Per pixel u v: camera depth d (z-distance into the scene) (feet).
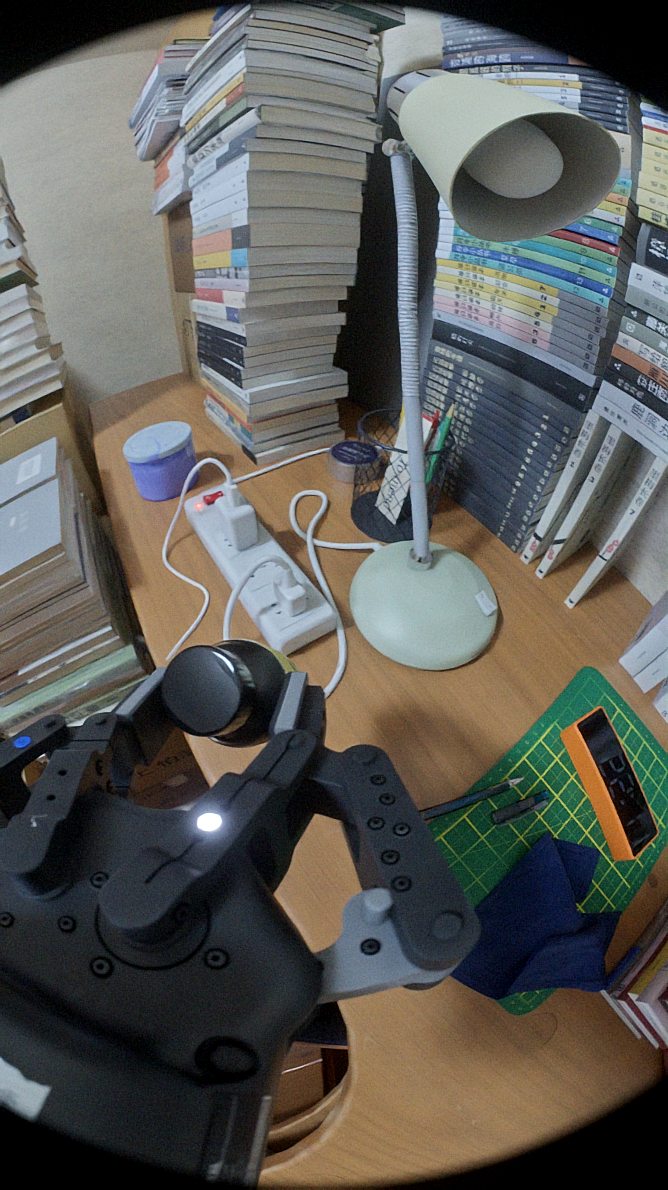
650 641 0.920
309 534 1.378
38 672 1.224
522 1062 0.266
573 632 1.156
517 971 0.490
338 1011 0.984
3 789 0.232
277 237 0.887
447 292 1.020
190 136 0.607
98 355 4.904
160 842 0.179
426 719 0.991
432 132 0.214
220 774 0.895
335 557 1.361
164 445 1.416
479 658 1.106
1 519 1.082
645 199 0.233
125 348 5.101
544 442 1.036
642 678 0.983
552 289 0.690
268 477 1.669
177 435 1.461
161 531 1.455
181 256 1.611
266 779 0.259
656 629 0.886
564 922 0.492
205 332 1.539
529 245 0.643
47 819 0.172
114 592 1.572
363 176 0.740
